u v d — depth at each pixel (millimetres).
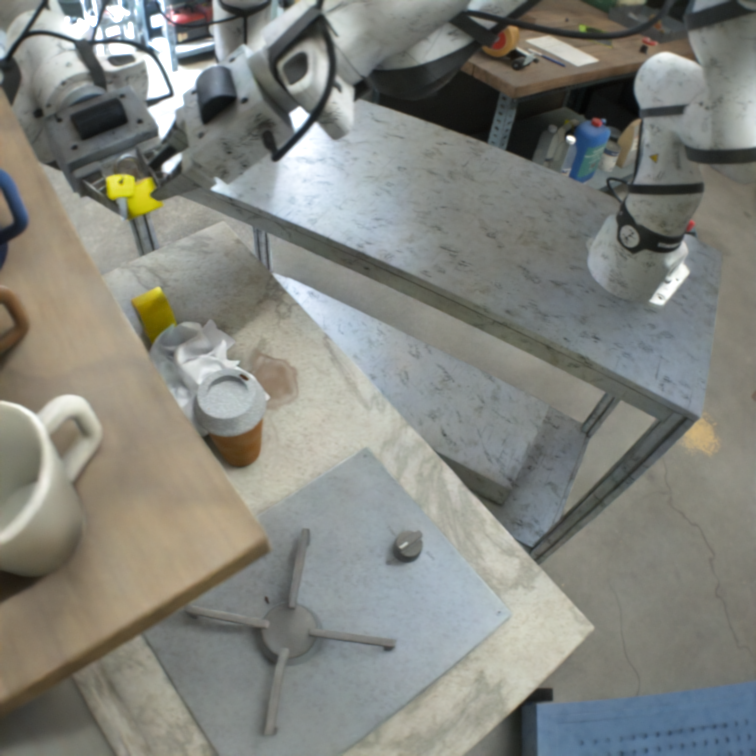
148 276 804
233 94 417
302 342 751
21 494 215
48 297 287
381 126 1142
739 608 1431
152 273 808
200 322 759
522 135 2436
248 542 220
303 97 376
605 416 1495
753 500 1653
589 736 1076
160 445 242
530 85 1360
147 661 502
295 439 665
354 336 1602
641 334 845
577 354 811
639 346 829
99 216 2220
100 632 192
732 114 568
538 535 1396
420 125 1158
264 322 767
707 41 532
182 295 786
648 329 853
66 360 264
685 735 1070
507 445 1431
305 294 1683
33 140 576
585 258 940
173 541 217
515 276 894
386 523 606
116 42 527
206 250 843
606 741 1151
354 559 579
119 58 526
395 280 908
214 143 424
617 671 1326
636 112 2790
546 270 910
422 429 1441
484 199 1012
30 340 269
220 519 225
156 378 262
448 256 908
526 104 2489
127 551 212
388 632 537
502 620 550
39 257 306
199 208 2277
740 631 1388
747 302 2245
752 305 2237
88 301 287
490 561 595
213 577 215
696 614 1421
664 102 659
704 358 828
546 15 1785
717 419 1842
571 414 1806
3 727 264
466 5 394
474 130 2399
